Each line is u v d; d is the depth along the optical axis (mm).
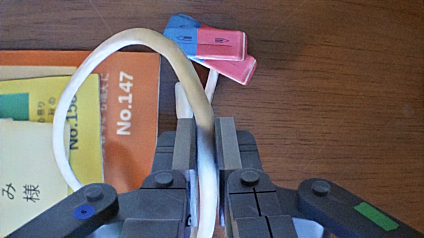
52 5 281
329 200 91
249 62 259
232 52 249
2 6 277
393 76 302
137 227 76
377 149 294
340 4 304
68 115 252
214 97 286
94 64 192
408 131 299
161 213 88
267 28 295
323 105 293
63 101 211
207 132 132
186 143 120
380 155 294
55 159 246
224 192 111
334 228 86
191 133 126
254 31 294
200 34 248
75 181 231
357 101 297
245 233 75
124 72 265
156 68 267
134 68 266
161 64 284
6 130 244
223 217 115
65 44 279
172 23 264
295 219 93
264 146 286
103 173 257
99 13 284
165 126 280
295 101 292
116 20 284
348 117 295
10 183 241
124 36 163
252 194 94
